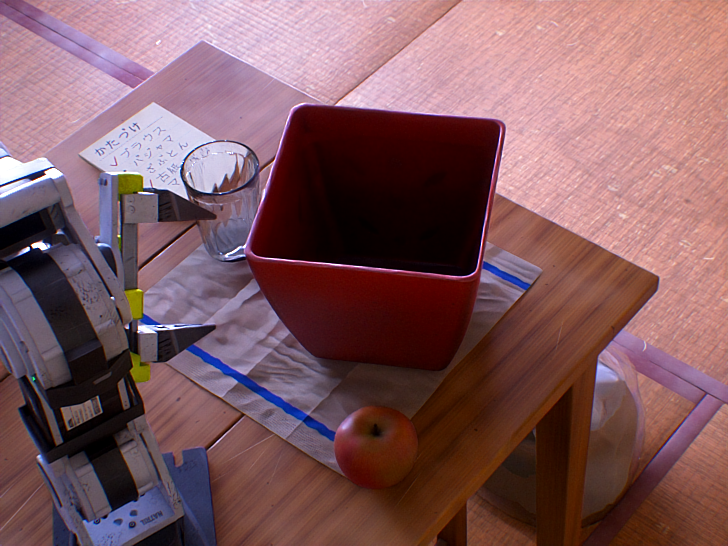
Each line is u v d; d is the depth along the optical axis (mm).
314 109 1213
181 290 1298
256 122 1453
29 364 829
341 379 1216
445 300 1090
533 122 2459
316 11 2710
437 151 1219
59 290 819
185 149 1425
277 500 1136
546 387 1198
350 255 1308
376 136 1221
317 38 2654
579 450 1456
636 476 1952
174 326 1116
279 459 1164
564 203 2319
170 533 1045
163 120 1457
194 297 1291
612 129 2435
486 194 1235
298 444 1172
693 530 1888
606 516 1910
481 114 2481
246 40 2662
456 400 1194
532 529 1903
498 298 1269
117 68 2624
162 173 1402
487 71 2561
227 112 1466
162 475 1021
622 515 1908
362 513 1123
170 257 1329
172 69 1519
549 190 2342
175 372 1233
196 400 1211
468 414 1184
